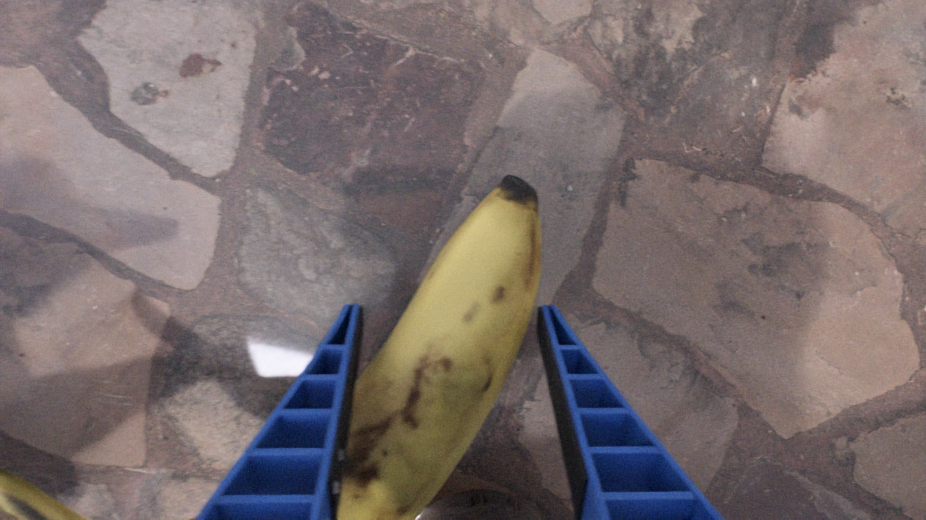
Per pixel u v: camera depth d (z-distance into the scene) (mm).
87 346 292
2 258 289
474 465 296
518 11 282
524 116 285
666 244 289
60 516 199
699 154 286
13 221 288
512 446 296
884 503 298
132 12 281
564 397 159
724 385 294
